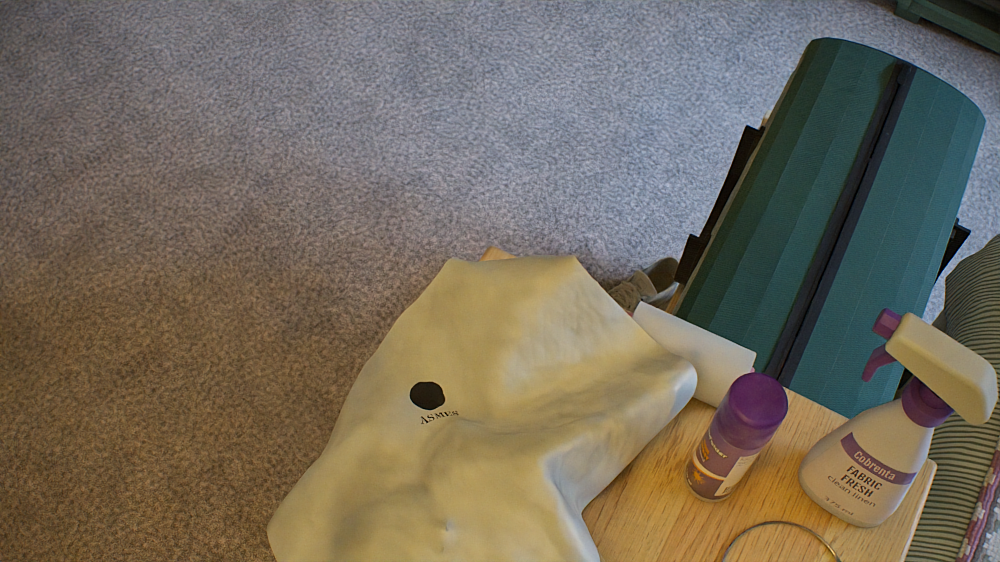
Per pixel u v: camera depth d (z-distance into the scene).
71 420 1.691
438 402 0.836
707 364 0.808
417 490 0.767
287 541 0.785
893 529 0.796
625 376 0.792
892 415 0.684
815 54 1.217
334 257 1.855
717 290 1.050
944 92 1.179
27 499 1.621
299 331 1.784
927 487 0.814
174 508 1.626
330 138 1.981
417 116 2.011
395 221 1.895
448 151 1.973
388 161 1.958
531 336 0.806
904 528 0.797
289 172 1.941
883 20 2.184
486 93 2.043
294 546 0.779
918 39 2.162
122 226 1.875
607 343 0.820
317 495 0.800
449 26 2.127
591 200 1.929
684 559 0.783
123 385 1.725
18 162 1.940
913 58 2.134
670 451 0.825
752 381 0.691
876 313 1.035
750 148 1.224
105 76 2.046
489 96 2.040
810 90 1.183
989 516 1.042
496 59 2.087
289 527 0.793
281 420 1.705
